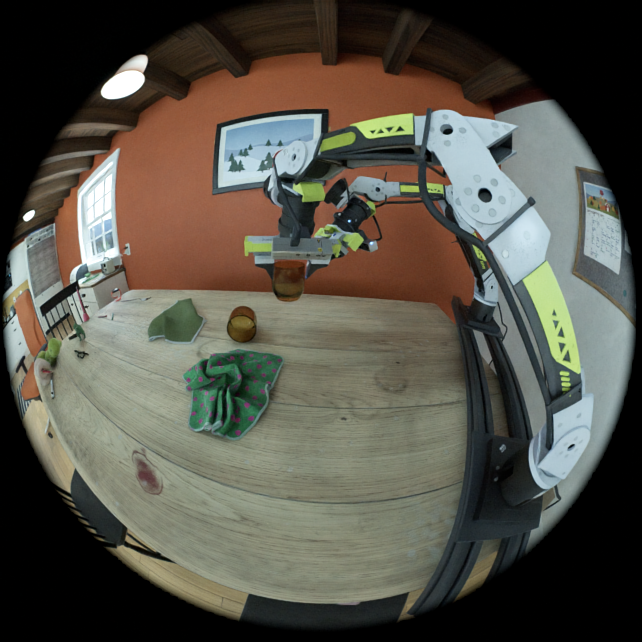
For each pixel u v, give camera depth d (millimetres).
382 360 445
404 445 251
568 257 363
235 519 136
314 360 441
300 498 180
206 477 183
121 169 787
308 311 653
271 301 712
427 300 1277
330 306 693
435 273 1180
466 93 424
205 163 902
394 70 465
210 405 276
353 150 157
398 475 205
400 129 112
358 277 1241
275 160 252
